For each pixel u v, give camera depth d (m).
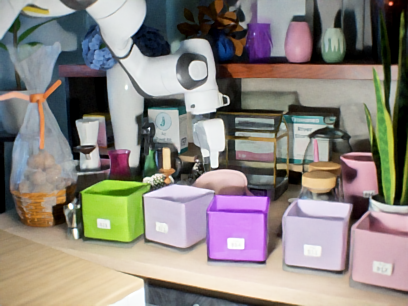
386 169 0.997
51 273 0.907
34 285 0.859
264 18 1.692
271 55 1.706
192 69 1.220
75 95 2.003
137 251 1.101
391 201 1.016
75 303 0.797
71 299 0.810
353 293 0.887
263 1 1.682
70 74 1.930
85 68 1.896
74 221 1.165
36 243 1.051
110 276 0.894
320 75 1.542
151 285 1.116
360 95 1.763
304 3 1.630
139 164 1.702
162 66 1.227
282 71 1.589
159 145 1.866
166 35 2.054
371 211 0.981
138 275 1.126
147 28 1.560
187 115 2.058
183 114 1.853
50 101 2.365
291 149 1.664
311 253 0.958
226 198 1.107
